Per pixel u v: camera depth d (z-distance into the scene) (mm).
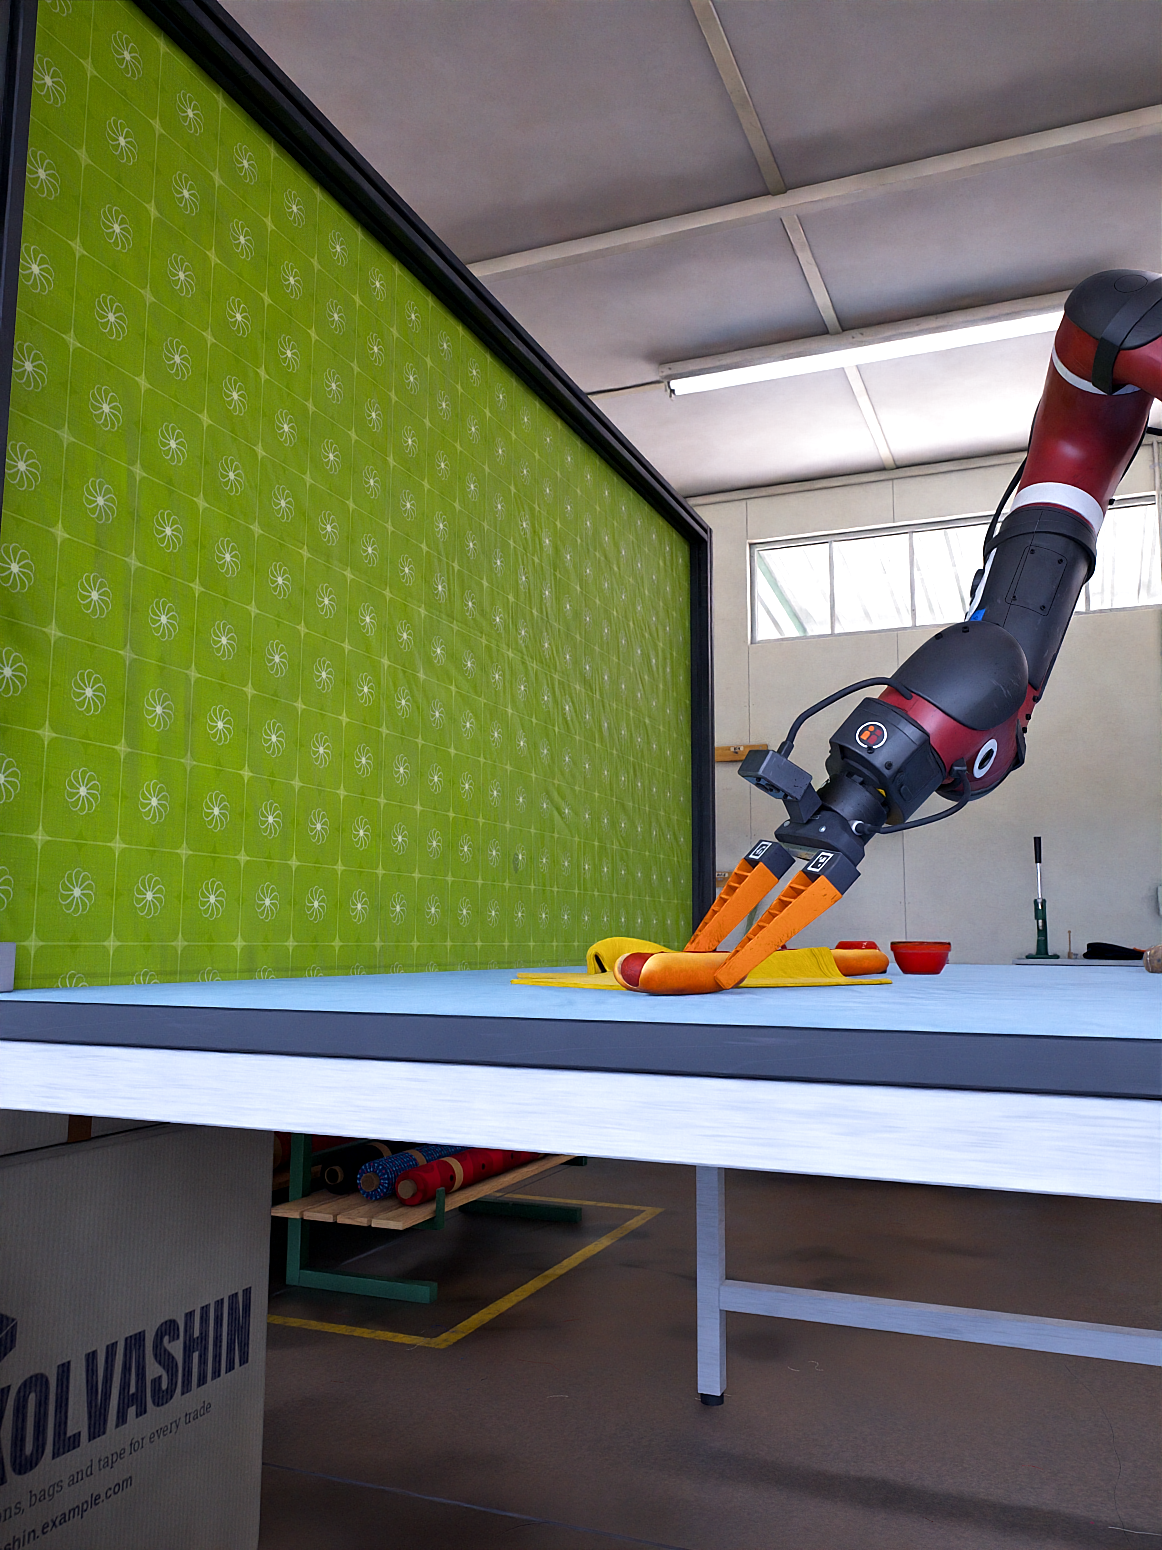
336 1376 2467
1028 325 4043
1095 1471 2046
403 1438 2163
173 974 1085
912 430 5086
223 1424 1628
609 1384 2433
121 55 1078
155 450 1095
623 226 3647
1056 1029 568
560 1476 2013
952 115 3149
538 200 3522
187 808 1112
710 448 5285
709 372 4485
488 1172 3347
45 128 993
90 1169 1433
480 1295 3036
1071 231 3658
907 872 5267
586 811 1985
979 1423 2247
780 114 3149
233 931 1163
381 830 1412
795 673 5567
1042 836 5075
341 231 1392
